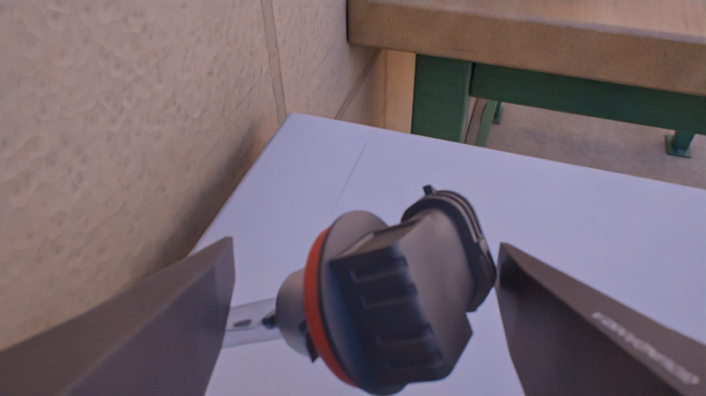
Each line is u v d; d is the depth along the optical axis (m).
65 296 0.158
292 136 0.232
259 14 0.234
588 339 0.074
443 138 0.418
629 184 0.204
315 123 0.238
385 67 0.473
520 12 0.307
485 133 1.313
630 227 0.189
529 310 0.091
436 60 0.375
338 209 0.200
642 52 0.295
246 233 0.193
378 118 0.489
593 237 0.186
